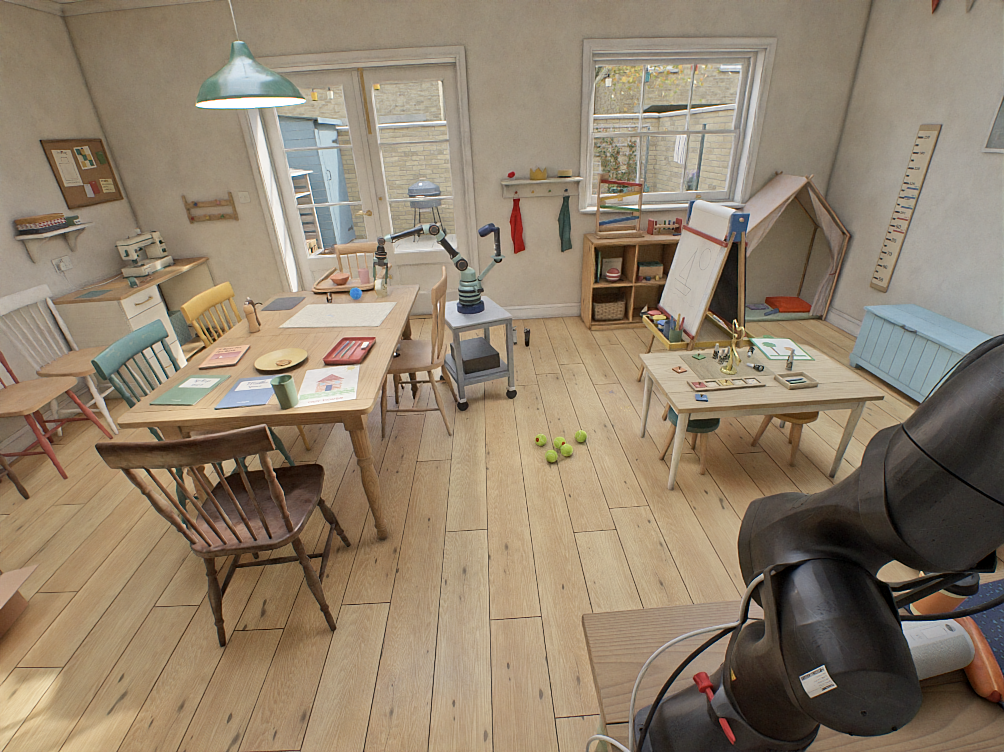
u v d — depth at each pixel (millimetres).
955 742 600
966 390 334
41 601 1751
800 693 384
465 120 3534
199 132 3481
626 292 4066
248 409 1567
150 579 1843
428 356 2620
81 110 3226
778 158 3790
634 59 3554
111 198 3489
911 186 3099
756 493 2158
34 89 2849
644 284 3875
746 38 3346
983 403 320
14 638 1607
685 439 2565
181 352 3518
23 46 2766
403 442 2650
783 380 2049
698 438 2567
